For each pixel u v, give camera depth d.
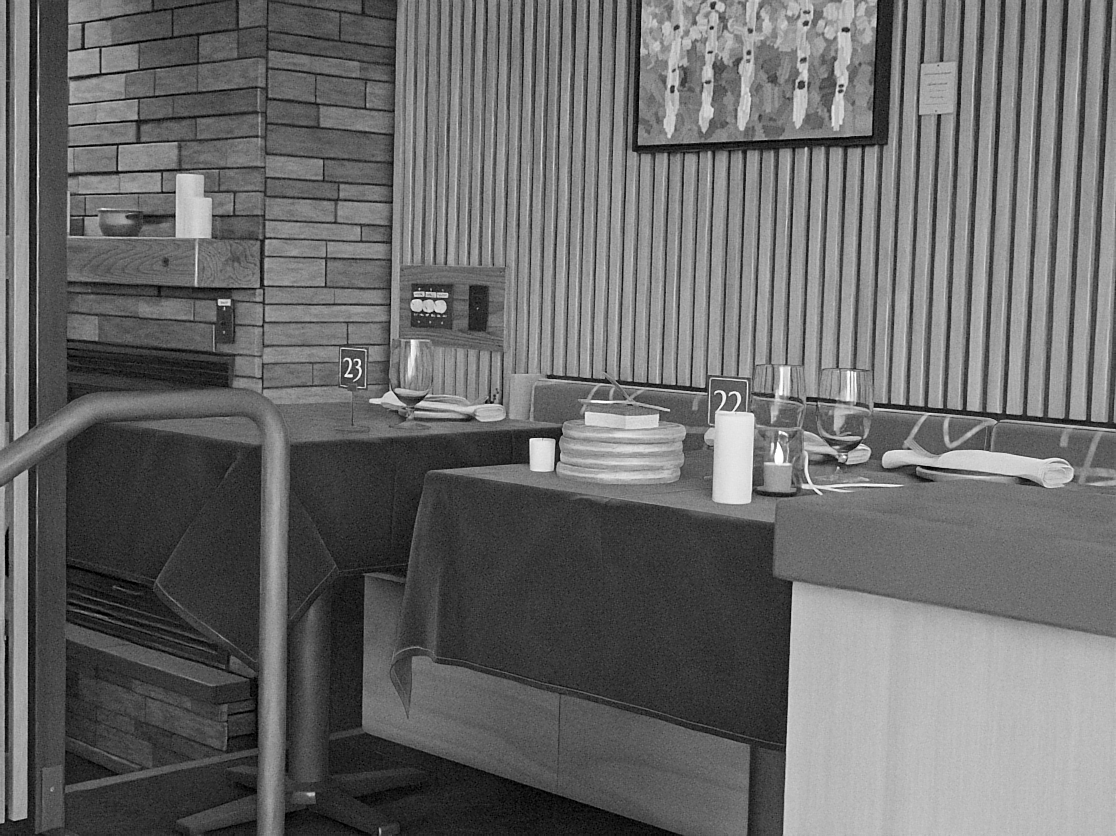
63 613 3.277
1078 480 3.279
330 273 4.655
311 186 4.589
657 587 2.273
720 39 3.874
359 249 4.716
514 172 4.413
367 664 4.033
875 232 3.668
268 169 4.503
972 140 3.492
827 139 3.717
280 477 2.423
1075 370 3.348
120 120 4.924
